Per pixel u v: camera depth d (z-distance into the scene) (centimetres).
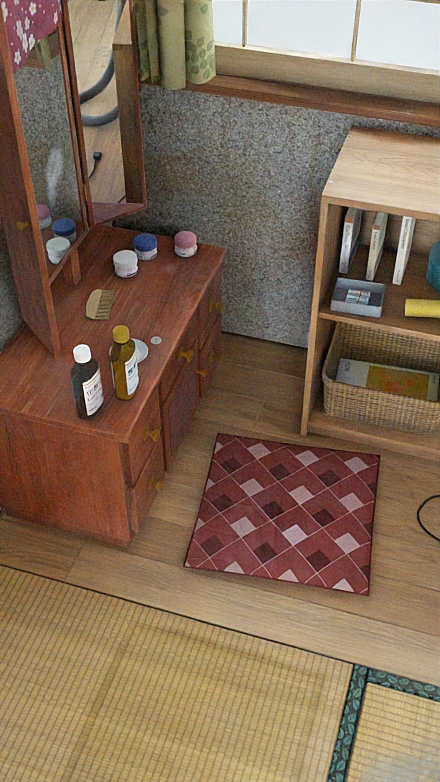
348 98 196.6
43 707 175.8
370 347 233.1
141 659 183.0
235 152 214.1
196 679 179.9
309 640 185.9
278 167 213.3
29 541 203.6
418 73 191.2
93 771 166.9
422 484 215.1
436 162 185.3
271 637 186.4
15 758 168.7
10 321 194.4
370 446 223.7
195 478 216.5
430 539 203.8
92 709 175.5
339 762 168.0
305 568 194.5
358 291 200.3
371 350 233.5
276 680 179.7
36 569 198.3
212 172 219.9
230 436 222.1
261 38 198.9
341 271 207.8
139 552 201.4
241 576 196.9
